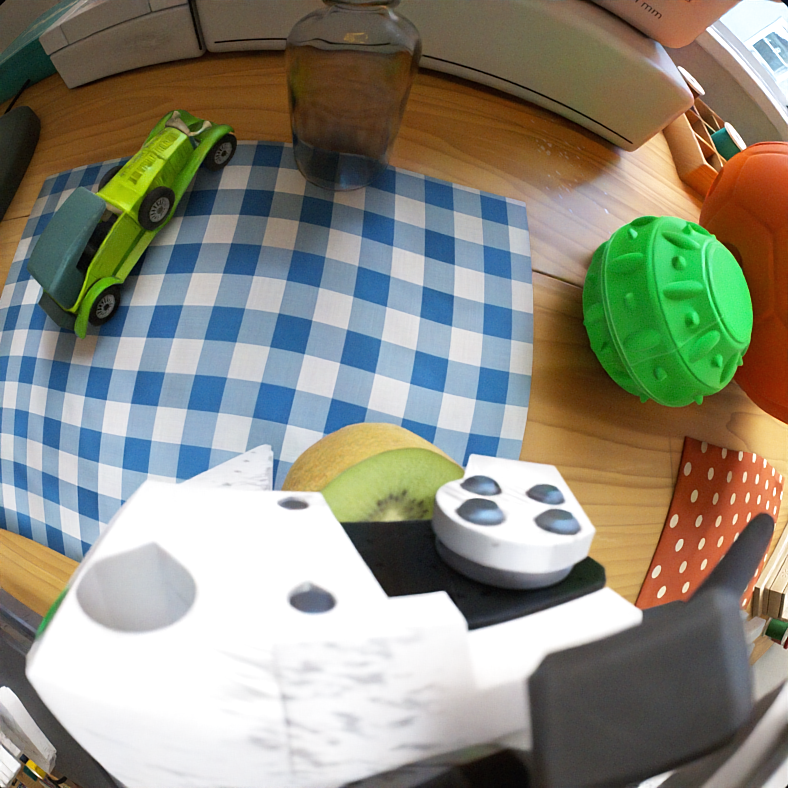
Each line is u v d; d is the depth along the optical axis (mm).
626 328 104
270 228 126
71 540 105
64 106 105
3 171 81
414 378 132
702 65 154
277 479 123
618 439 148
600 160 157
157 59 108
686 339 88
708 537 160
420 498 93
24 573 97
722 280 79
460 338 135
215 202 122
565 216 149
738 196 87
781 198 62
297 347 126
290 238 127
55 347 108
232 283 123
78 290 90
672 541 152
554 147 152
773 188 65
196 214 121
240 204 124
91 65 88
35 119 92
